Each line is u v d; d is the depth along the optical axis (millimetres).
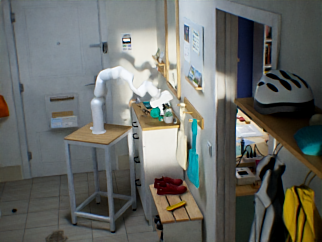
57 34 5269
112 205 4422
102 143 4252
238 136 4579
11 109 5421
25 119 5480
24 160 5602
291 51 2043
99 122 4447
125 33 5366
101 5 5244
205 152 3668
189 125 4146
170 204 4032
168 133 4361
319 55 1809
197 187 3739
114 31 5361
